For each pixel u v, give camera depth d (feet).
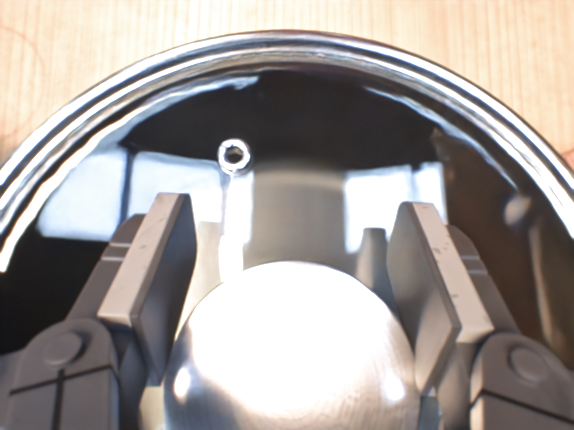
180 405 0.252
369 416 0.252
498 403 0.169
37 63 0.661
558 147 0.656
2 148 0.641
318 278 0.268
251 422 0.250
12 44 0.665
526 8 0.688
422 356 0.246
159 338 0.239
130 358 0.207
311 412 0.251
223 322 0.261
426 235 0.262
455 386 0.210
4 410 0.176
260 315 0.262
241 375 0.255
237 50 0.393
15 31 0.668
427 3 0.687
